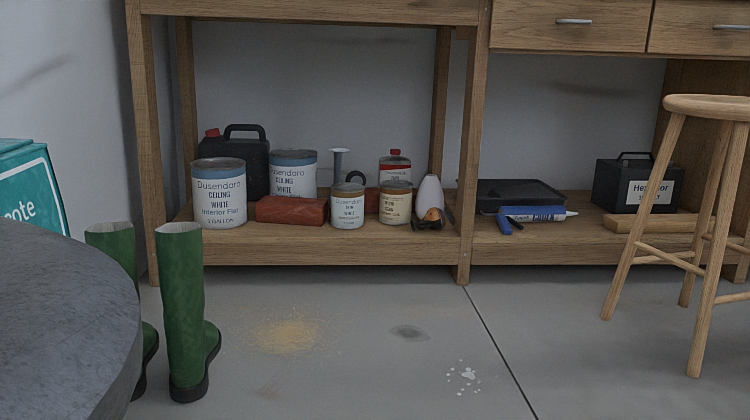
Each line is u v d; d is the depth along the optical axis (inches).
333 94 84.82
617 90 88.15
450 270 73.92
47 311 10.64
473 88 62.46
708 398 48.62
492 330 58.89
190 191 83.26
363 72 84.24
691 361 51.53
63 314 10.72
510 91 86.84
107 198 58.15
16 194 30.66
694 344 51.29
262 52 82.26
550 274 73.69
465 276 69.06
